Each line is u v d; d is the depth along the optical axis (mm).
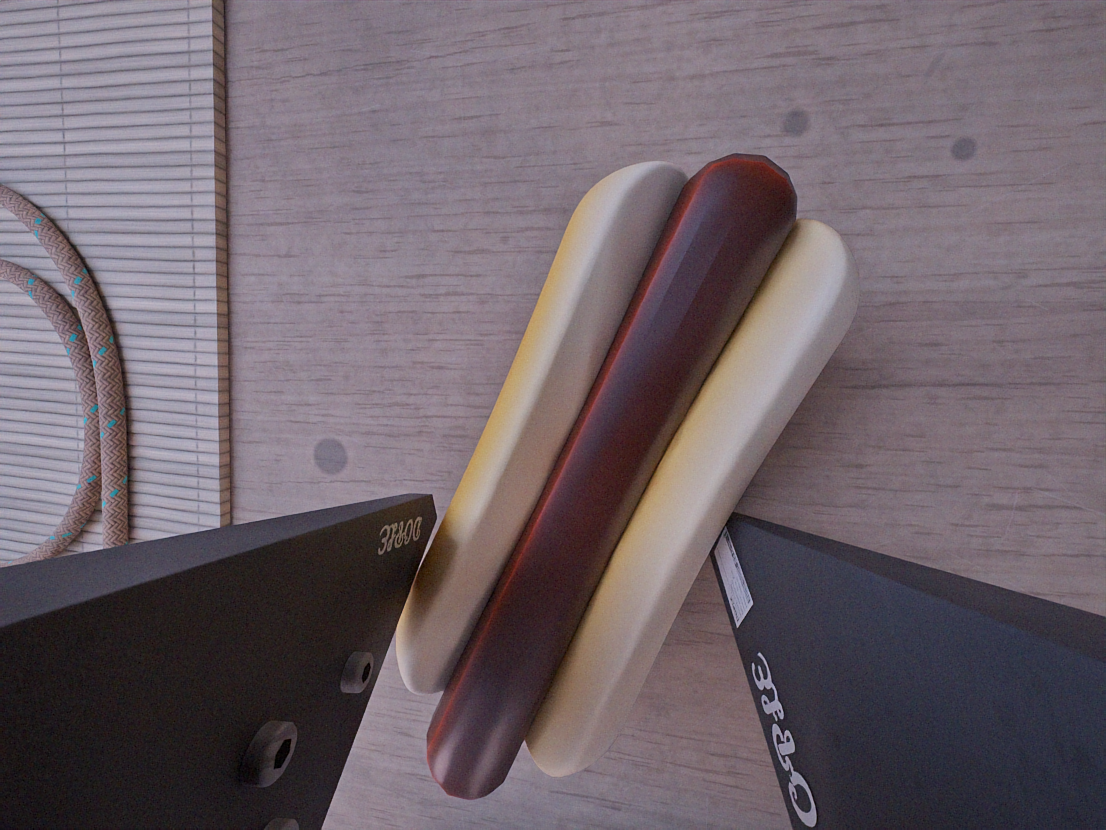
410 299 130
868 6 104
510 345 126
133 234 141
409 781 144
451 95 123
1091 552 105
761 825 125
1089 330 101
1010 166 101
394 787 146
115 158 140
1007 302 104
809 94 108
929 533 111
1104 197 99
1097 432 103
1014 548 108
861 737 51
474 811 141
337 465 140
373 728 145
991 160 102
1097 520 104
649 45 113
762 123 110
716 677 124
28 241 149
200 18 131
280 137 134
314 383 139
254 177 136
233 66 134
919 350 108
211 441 142
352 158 130
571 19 116
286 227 136
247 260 139
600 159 118
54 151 144
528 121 120
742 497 118
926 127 104
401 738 144
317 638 59
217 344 139
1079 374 102
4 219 150
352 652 69
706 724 125
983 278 104
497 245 124
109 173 141
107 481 143
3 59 145
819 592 61
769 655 74
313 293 136
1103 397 102
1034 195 101
